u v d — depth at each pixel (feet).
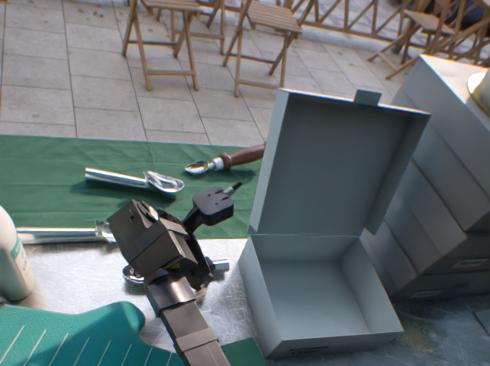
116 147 2.497
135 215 1.392
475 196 1.655
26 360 1.573
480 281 2.336
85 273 1.947
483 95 1.695
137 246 1.363
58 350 1.627
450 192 1.773
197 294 2.047
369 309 2.171
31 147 2.313
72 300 1.851
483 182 1.601
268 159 1.674
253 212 1.898
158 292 1.320
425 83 1.814
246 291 2.121
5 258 1.498
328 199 1.979
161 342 1.851
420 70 1.832
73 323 1.708
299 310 2.143
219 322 1.990
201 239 2.257
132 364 1.677
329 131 1.714
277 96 1.538
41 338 1.637
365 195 2.019
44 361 1.589
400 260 2.123
